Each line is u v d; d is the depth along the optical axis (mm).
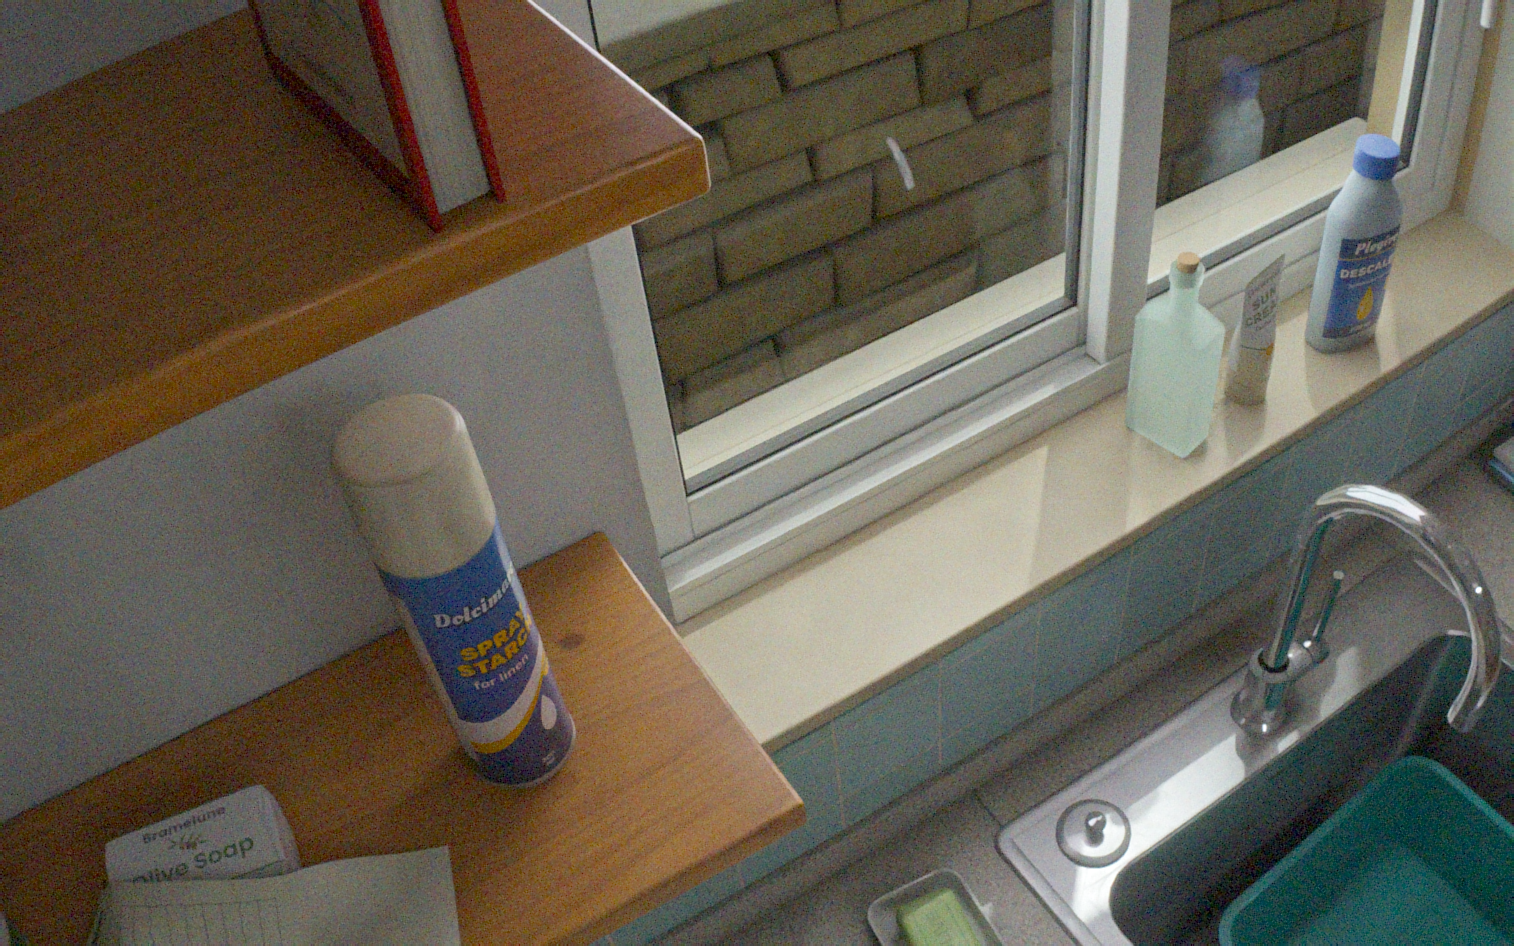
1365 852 1369
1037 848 1147
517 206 359
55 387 325
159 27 478
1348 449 1240
